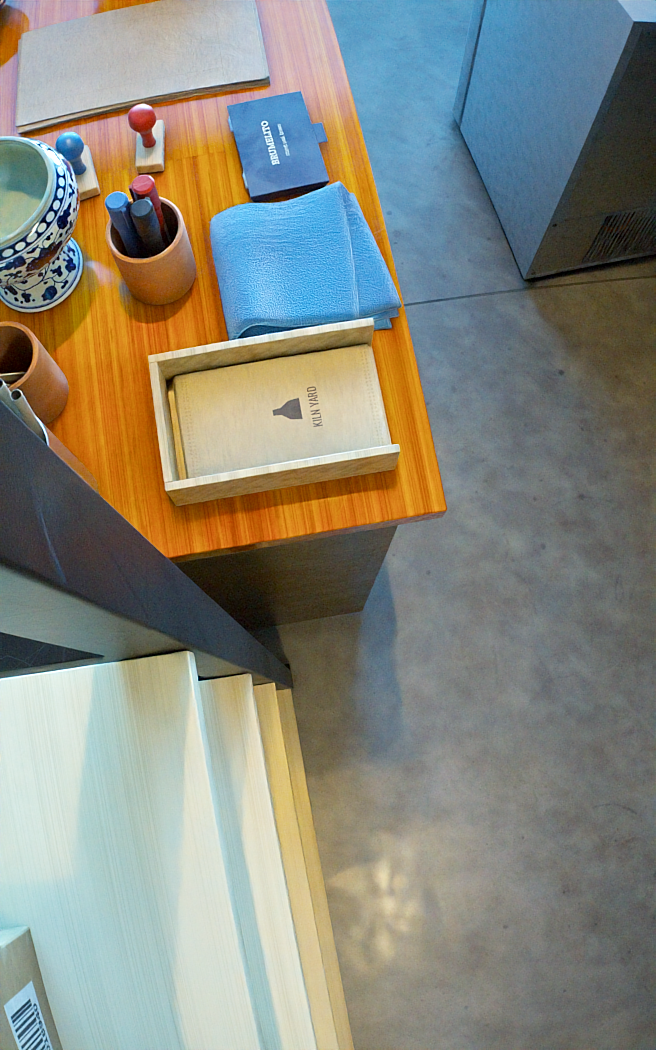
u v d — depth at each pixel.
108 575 0.242
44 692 0.384
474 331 1.783
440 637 1.677
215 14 0.841
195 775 0.377
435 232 1.824
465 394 1.759
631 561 1.695
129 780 0.377
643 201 1.530
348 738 1.648
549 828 1.609
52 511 0.195
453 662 1.669
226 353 0.732
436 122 1.876
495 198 1.789
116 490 0.760
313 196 0.785
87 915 0.367
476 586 1.693
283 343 0.732
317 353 0.750
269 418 0.740
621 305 1.789
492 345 1.777
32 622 0.232
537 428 1.745
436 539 1.710
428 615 1.685
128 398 0.775
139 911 0.367
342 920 1.587
